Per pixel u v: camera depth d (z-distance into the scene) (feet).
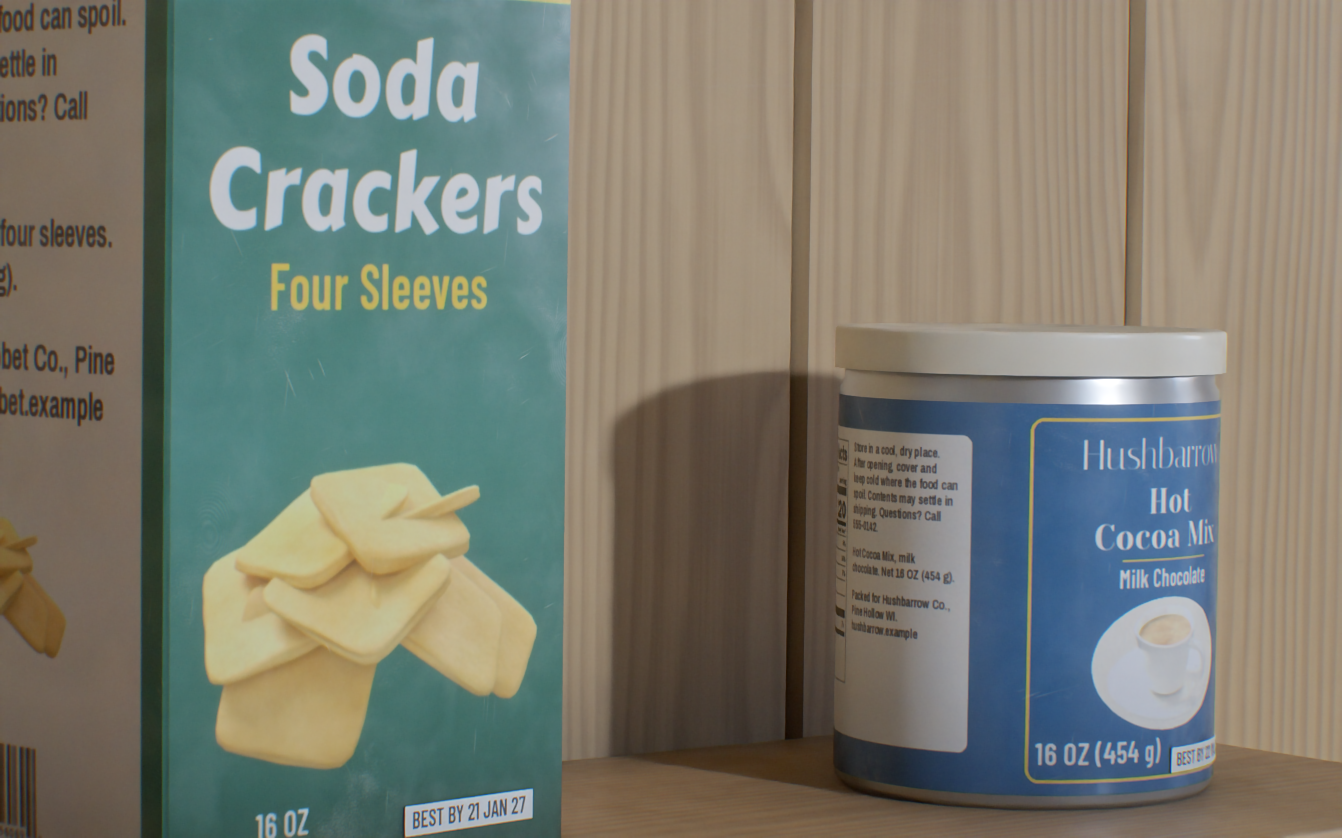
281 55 2.356
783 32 3.308
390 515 2.442
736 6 3.273
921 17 3.413
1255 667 3.737
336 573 2.408
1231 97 3.681
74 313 2.360
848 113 3.361
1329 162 3.778
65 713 2.377
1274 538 3.748
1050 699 2.911
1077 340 2.897
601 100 3.181
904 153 3.406
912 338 2.937
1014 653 2.911
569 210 3.164
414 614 2.463
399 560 2.450
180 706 2.315
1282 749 3.769
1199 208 3.658
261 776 2.367
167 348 2.299
